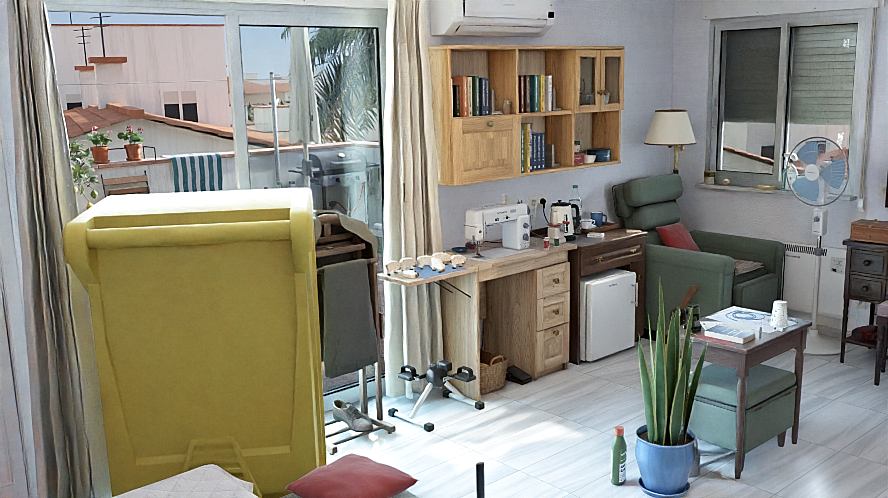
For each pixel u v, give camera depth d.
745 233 6.002
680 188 6.017
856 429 4.232
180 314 3.103
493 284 5.138
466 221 4.717
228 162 8.345
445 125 4.599
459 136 4.606
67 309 3.432
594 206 5.850
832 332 5.631
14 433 3.525
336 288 4.056
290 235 2.977
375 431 4.343
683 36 6.130
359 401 4.735
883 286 4.919
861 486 3.660
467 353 4.707
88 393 3.531
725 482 3.723
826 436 4.161
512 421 4.428
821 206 5.313
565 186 5.622
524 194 5.371
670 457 3.523
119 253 3.025
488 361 5.014
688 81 6.155
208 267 3.082
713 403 3.828
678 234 5.836
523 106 5.036
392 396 4.727
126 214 3.008
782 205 5.768
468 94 4.733
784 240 5.795
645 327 5.700
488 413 4.539
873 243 4.927
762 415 3.817
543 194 5.477
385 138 4.445
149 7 3.673
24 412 3.531
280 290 3.139
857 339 5.109
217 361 3.160
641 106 6.050
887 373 4.988
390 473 2.712
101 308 3.037
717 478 3.761
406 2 4.376
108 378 3.093
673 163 6.350
